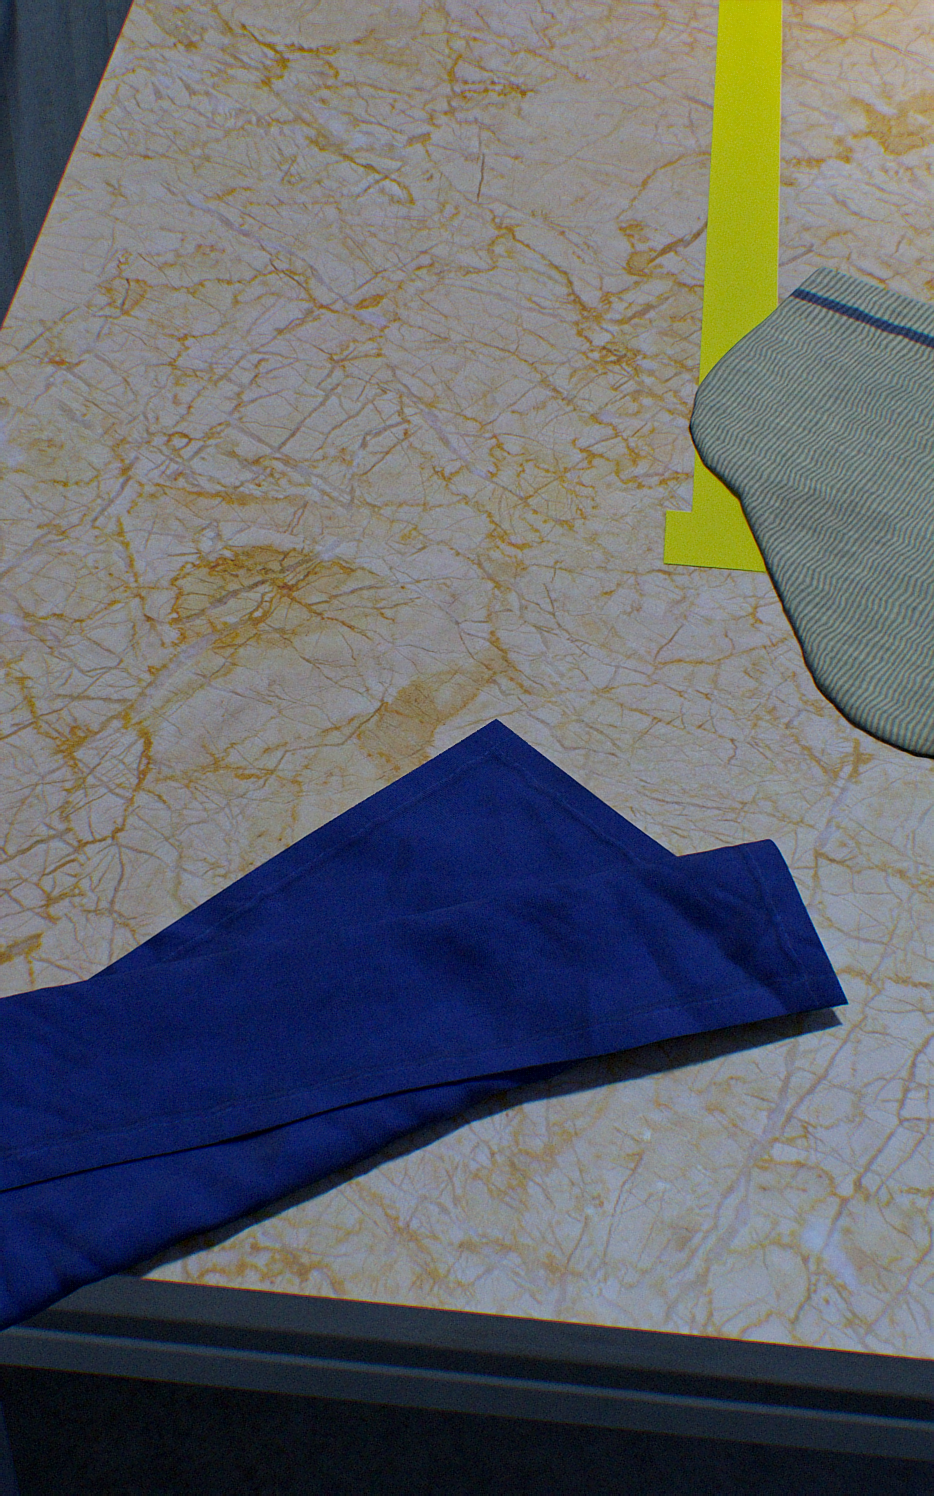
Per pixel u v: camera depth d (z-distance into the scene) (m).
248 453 0.827
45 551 0.788
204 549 0.791
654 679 0.754
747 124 0.987
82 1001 0.650
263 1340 0.641
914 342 0.878
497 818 0.709
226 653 0.757
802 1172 0.626
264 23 1.033
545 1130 0.633
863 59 1.028
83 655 0.754
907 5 1.062
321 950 0.663
